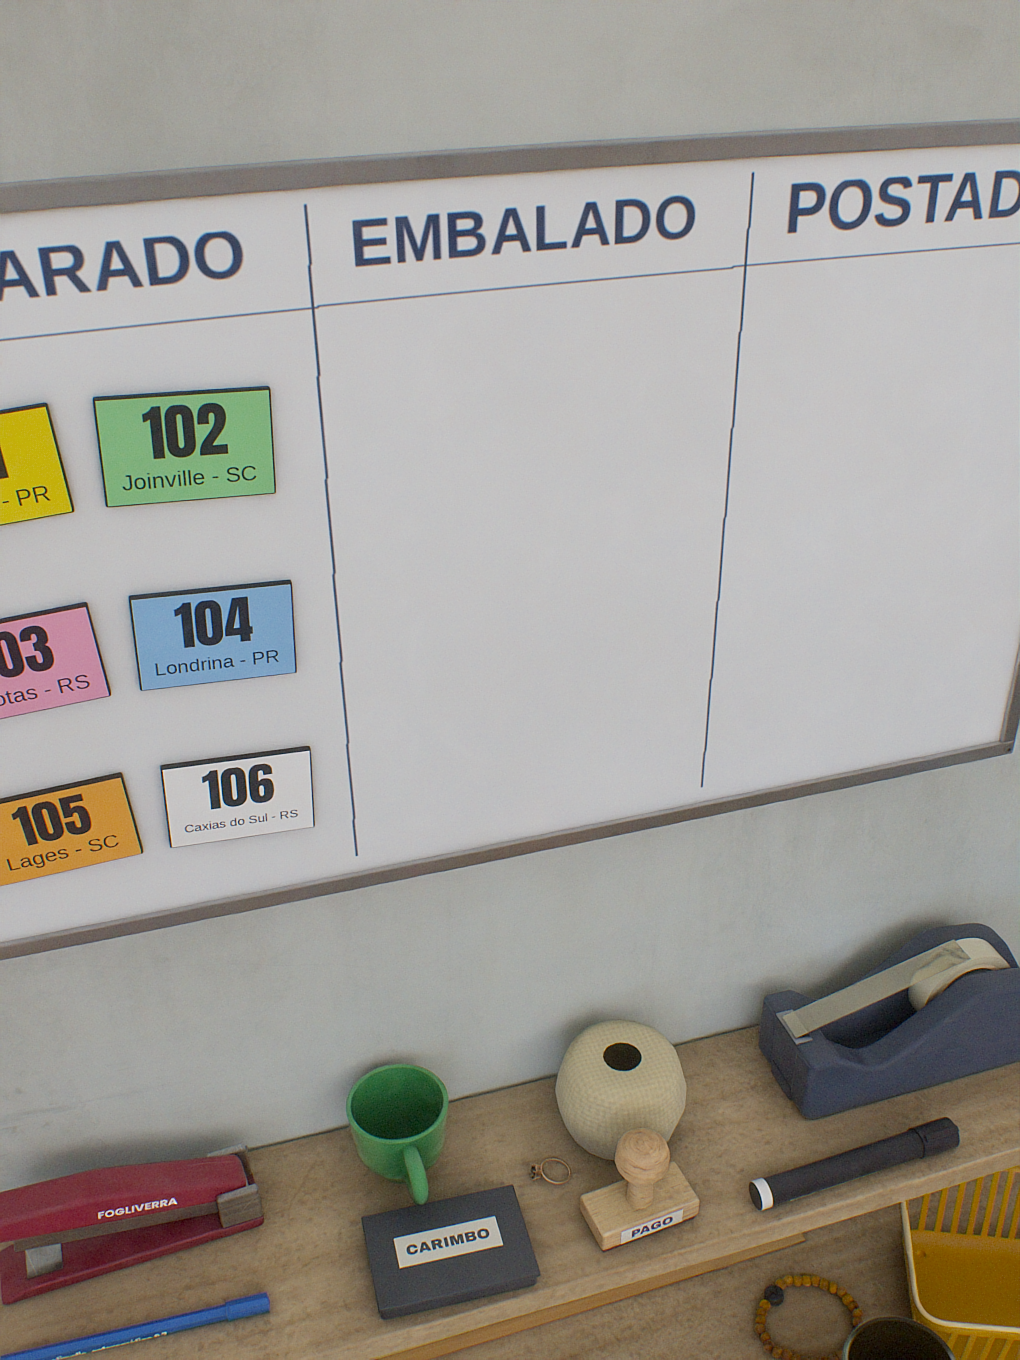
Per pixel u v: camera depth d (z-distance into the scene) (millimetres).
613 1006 848
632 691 710
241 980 745
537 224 569
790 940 868
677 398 631
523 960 804
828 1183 767
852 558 710
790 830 817
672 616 694
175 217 523
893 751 792
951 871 883
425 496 617
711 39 563
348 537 616
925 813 846
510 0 531
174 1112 781
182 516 587
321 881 708
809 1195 771
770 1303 922
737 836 806
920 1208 991
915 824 849
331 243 547
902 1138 785
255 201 530
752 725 748
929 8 584
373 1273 715
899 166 605
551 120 560
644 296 600
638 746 731
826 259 618
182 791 652
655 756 738
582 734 715
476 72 542
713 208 589
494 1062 841
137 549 588
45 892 663
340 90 529
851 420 667
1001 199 629
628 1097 765
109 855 658
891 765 794
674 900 817
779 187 593
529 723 701
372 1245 730
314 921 740
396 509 616
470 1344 901
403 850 718
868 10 577
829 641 734
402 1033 804
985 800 858
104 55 498
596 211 574
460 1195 759
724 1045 878
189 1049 759
